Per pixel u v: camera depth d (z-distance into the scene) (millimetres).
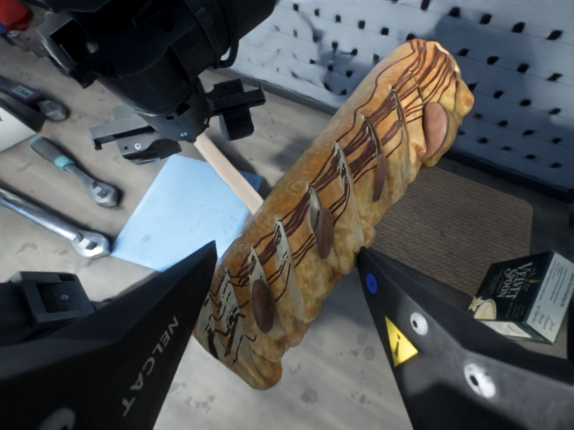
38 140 438
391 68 118
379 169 93
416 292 73
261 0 129
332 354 305
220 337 93
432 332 62
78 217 394
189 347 309
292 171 120
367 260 96
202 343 92
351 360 301
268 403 283
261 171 433
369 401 283
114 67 110
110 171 435
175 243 372
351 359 302
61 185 422
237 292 97
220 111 228
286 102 515
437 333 60
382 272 84
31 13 680
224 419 276
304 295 100
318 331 316
